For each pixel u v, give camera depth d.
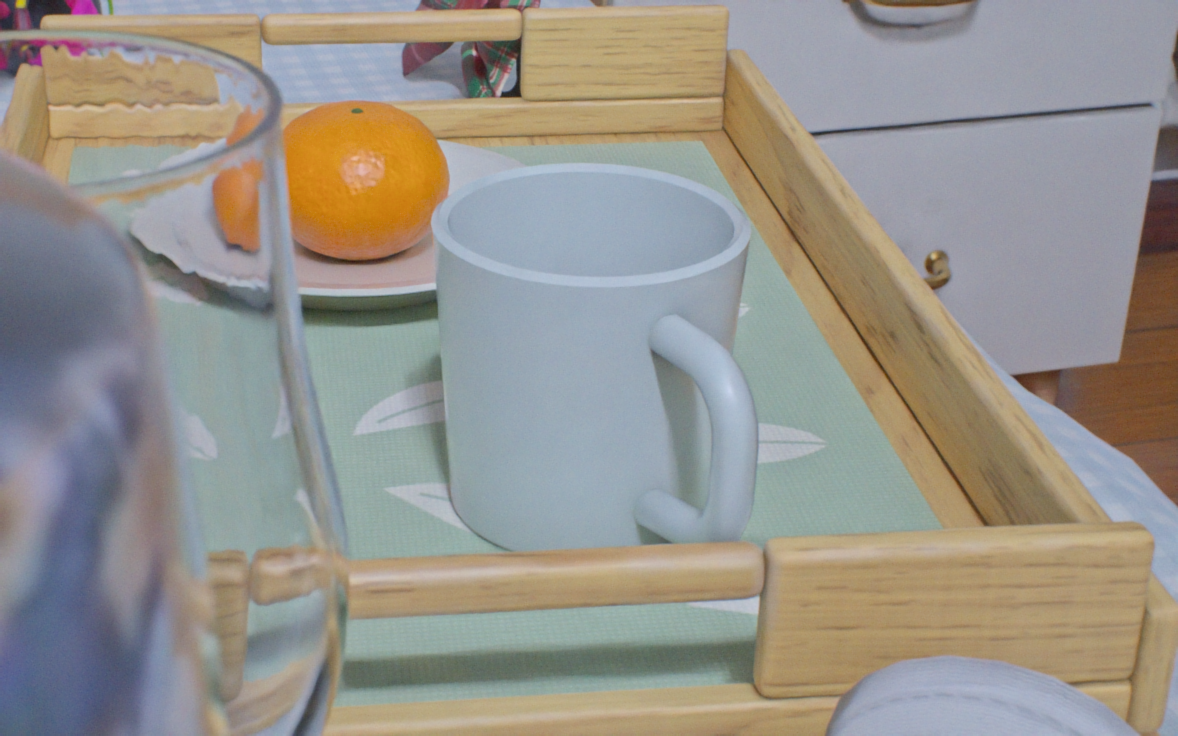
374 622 0.450
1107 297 1.575
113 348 0.114
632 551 0.386
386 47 0.899
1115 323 1.588
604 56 0.747
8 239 0.121
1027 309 1.559
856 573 0.390
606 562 0.384
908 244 1.501
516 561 0.383
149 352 0.118
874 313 0.579
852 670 0.400
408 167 0.610
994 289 1.541
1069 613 0.400
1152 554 0.397
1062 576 0.396
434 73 0.864
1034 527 0.397
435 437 0.532
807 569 0.388
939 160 1.477
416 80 0.855
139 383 0.114
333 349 0.582
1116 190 1.533
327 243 0.615
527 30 0.739
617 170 0.501
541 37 0.741
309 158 0.608
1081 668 0.407
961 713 0.344
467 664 0.436
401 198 0.609
